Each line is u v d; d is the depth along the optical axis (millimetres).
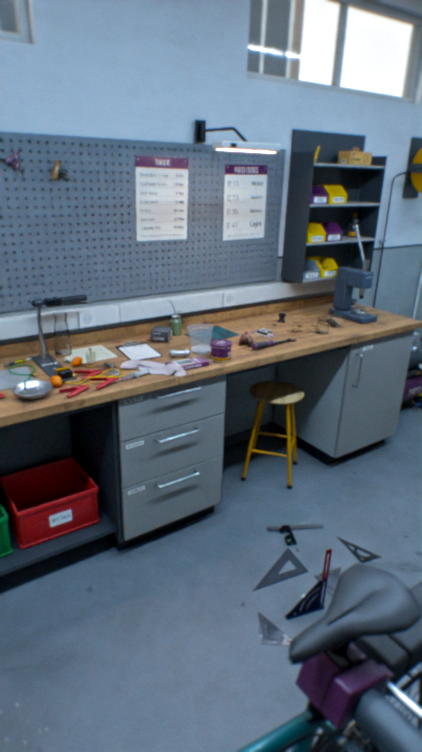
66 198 2322
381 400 3267
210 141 2660
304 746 962
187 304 2846
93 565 2400
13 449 2591
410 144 3537
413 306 4205
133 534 2419
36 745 1648
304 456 3377
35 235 2297
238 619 2134
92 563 2412
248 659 1960
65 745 1650
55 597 2216
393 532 2682
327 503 2902
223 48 2535
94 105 2276
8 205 2193
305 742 960
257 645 2019
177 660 1947
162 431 2315
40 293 2395
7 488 2452
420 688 1058
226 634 2063
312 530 2679
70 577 2326
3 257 2250
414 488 3066
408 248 3914
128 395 2116
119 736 1681
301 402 3347
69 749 1639
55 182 2272
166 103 2460
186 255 2802
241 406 3433
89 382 2147
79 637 2031
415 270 4058
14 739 1663
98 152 2336
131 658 1950
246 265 3044
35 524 2240
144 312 2706
